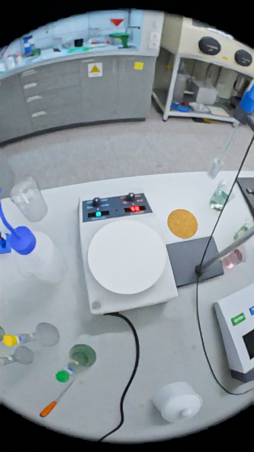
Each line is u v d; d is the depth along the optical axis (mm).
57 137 1891
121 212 416
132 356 347
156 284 348
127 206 430
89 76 1369
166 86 2314
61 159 1744
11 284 395
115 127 1983
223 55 1188
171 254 433
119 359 342
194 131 2050
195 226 482
